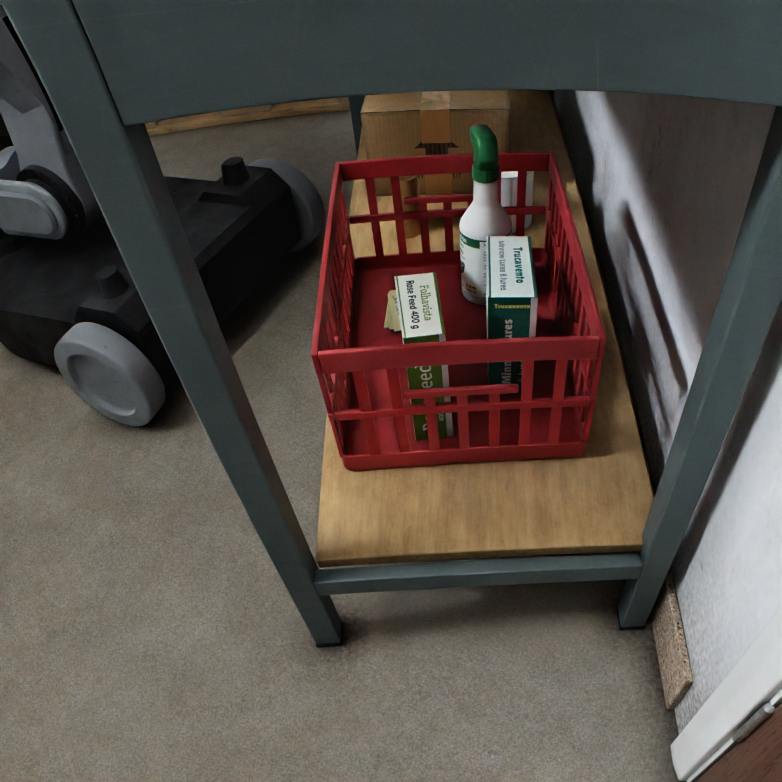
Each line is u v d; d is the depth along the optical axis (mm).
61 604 958
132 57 270
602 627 960
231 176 1044
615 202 981
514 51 292
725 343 494
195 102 297
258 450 582
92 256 1046
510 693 918
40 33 255
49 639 935
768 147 365
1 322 1031
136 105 292
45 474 1056
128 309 932
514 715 906
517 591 979
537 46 290
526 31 282
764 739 625
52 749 870
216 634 943
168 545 1000
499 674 929
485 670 930
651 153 769
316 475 1054
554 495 816
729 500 666
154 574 980
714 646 743
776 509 561
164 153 1493
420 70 298
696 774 832
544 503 811
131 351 947
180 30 263
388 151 994
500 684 923
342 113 1560
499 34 283
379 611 962
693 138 624
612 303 1080
